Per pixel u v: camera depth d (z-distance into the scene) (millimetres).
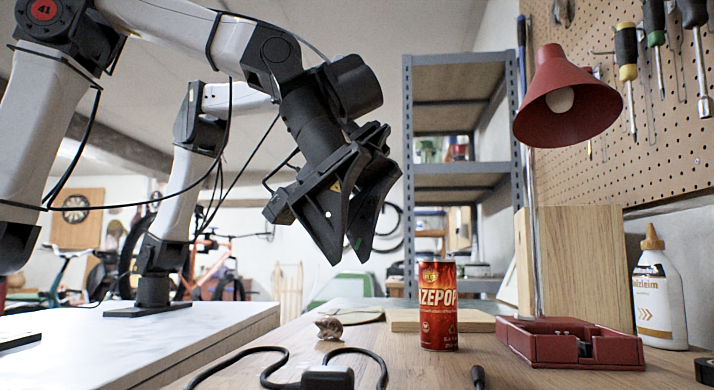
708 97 511
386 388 375
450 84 1754
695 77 571
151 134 4164
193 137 774
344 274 4821
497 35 1840
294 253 5651
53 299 2804
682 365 465
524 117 537
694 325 612
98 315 752
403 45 2437
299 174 611
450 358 494
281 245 5689
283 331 681
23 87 443
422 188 1883
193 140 778
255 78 514
